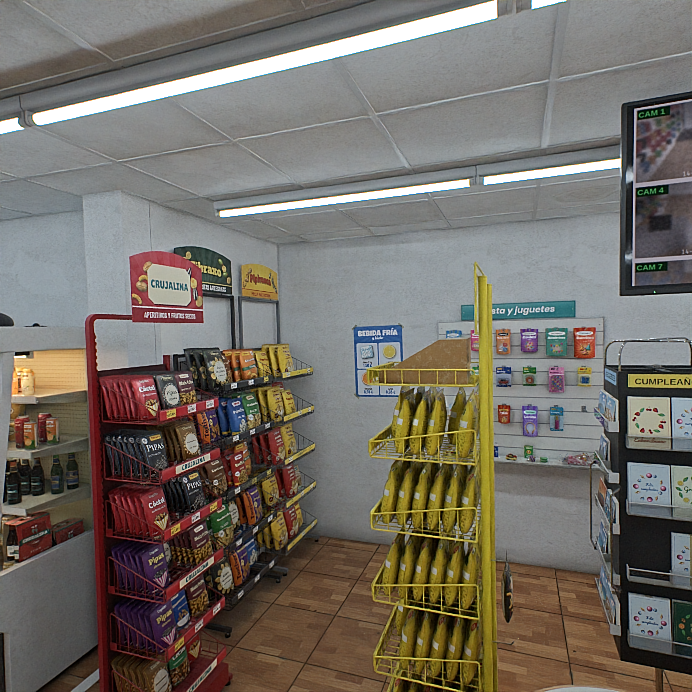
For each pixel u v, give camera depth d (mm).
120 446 2108
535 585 3342
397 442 1499
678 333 3227
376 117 1748
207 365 2877
